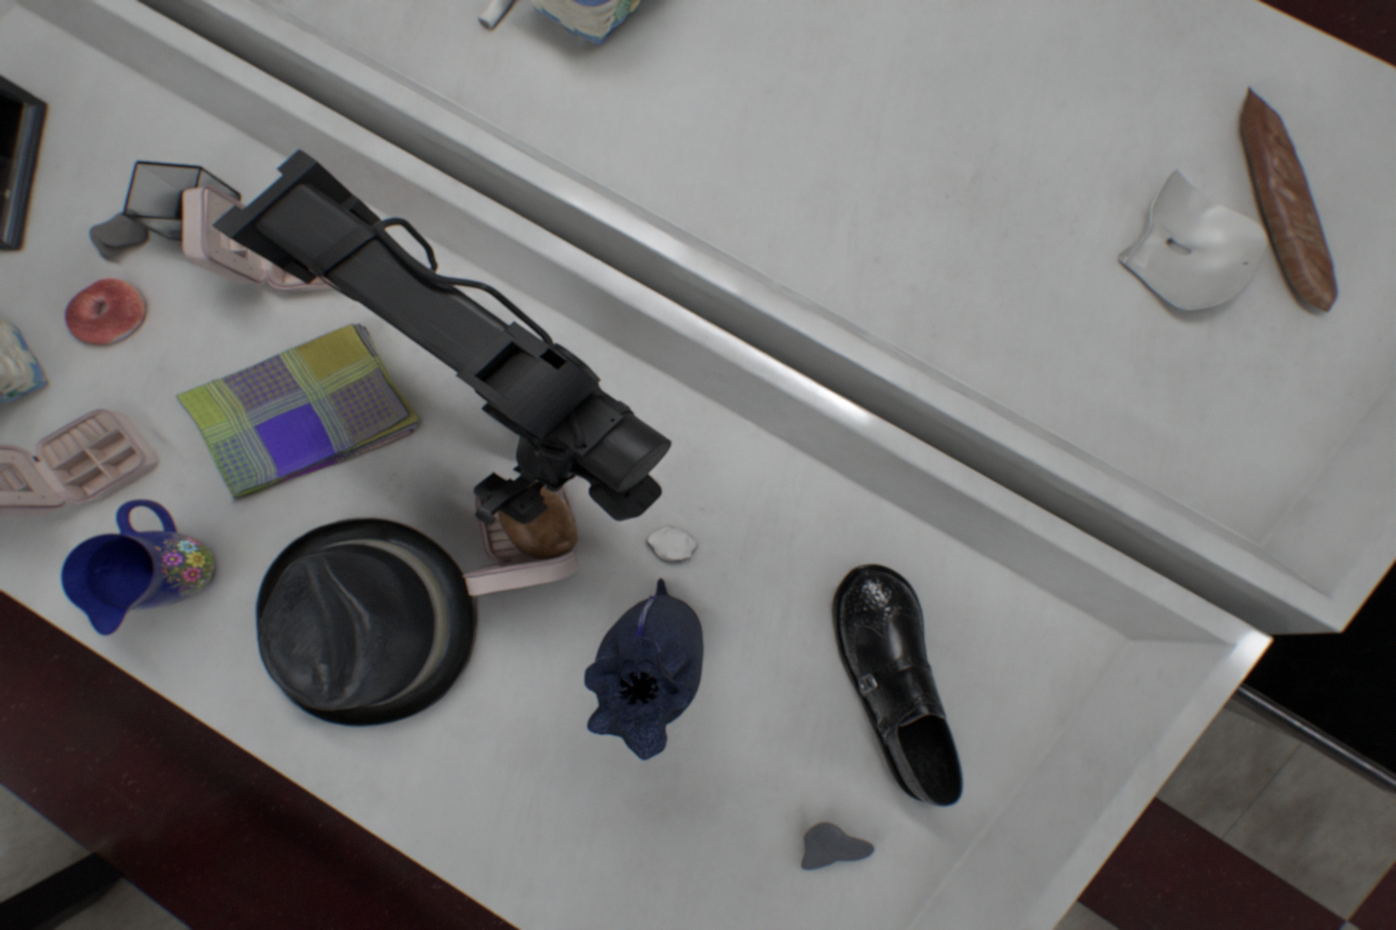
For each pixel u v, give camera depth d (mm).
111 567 831
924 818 829
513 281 907
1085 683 843
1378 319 887
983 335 895
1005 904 762
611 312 857
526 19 961
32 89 965
